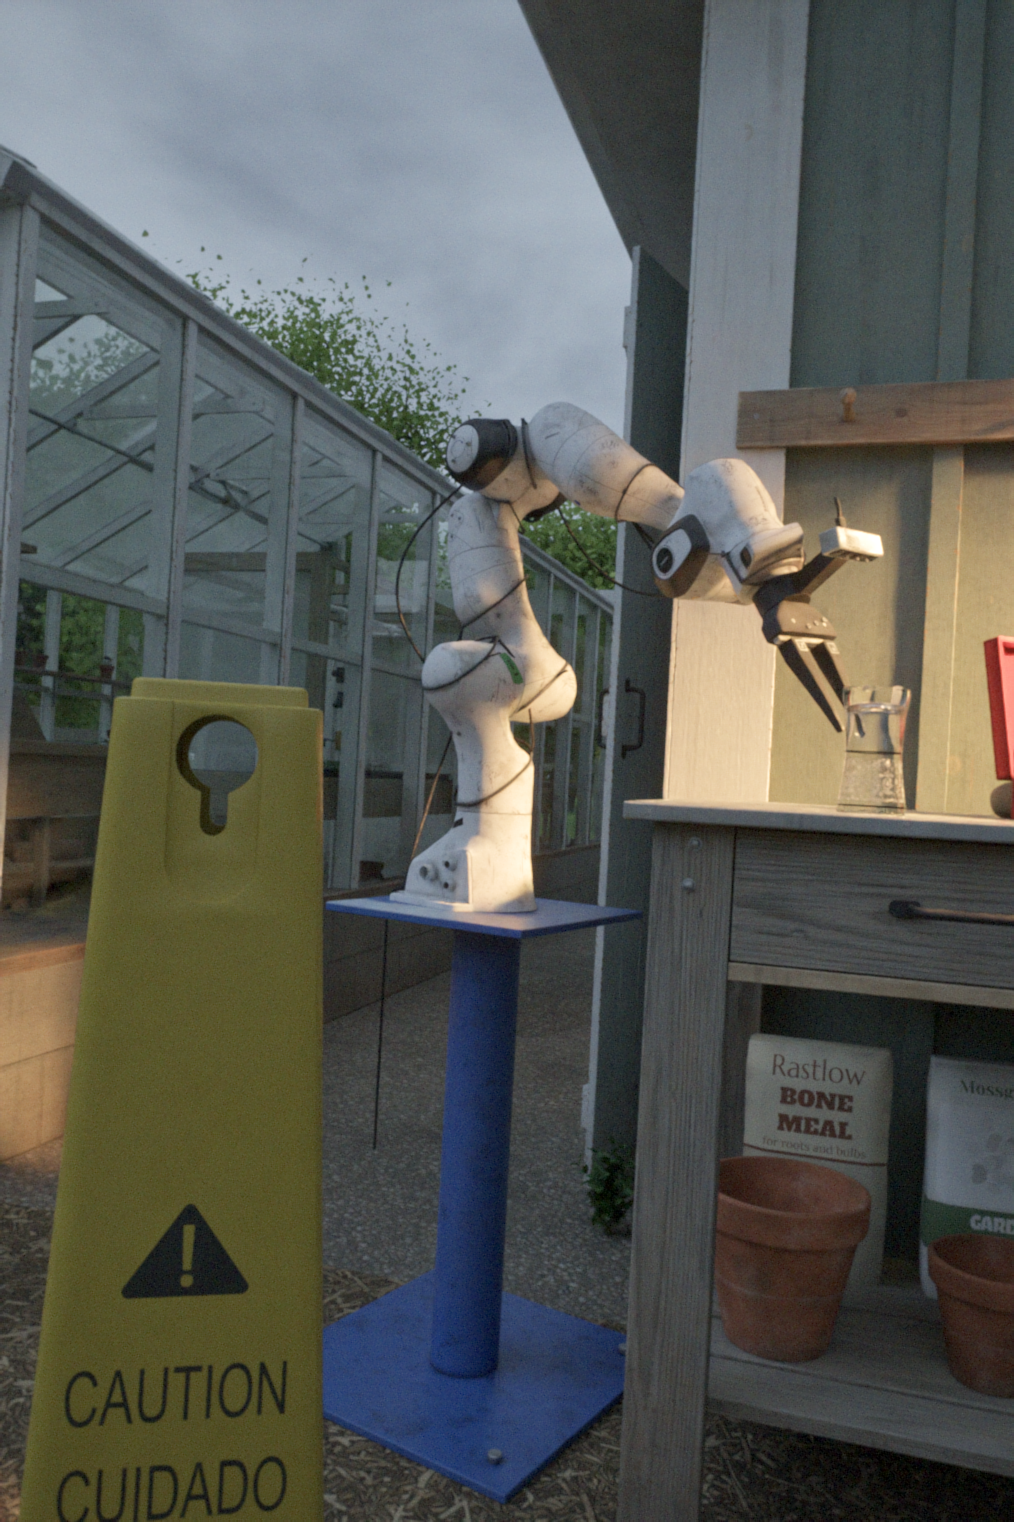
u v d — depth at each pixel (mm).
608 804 2421
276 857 585
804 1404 1268
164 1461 560
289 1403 574
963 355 1734
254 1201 575
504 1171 1665
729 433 1827
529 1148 2694
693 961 1253
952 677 1744
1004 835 1136
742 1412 1265
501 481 1651
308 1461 576
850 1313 1495
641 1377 1259
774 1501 1412
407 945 4536
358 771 4073
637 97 2336
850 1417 1246
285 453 3519
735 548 1347
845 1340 1424
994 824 1139
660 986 1263
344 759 4090
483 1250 1642
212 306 2993
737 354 1826
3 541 2377
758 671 1805
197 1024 573
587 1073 3404
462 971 1653
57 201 2436
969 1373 1317
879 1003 1764
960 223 1739
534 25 2236
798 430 1782
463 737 1643
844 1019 1779
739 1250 1358
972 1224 1533
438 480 4620
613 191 2852
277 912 584
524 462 1634
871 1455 1521
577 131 2595
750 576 1331
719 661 1823
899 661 1768
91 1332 556
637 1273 1263
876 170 1795
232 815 586
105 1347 557
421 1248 2100
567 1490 1412
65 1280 555
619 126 2444
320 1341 586
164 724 577
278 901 584
